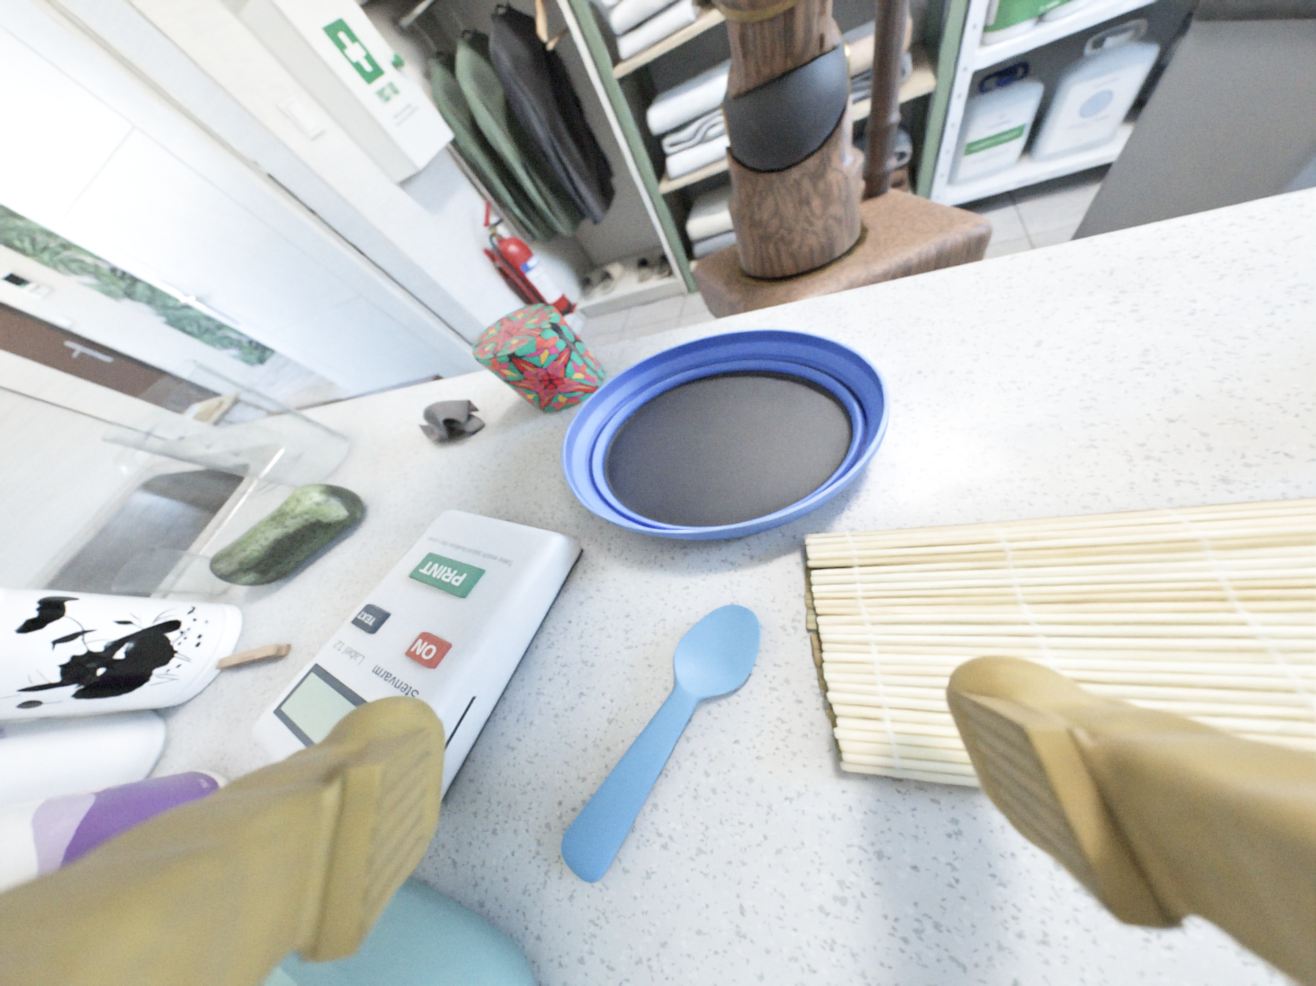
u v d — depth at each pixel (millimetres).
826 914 129
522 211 1608
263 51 962
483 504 305
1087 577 140
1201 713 115
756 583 193
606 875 157
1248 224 189
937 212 597
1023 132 1224
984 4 952
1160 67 1151
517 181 1592
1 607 250
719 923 137
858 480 199
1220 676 117
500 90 1347
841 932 126
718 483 226
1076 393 180
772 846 142
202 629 323
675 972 135
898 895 125
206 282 1467
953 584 155
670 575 213
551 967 149
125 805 219
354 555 338
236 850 51
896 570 164
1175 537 135
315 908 62
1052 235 1257
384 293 1404
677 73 1419
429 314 1510
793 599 182
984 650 142
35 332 3041
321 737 185
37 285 3045
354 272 1328
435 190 1376
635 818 163
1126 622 132
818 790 145
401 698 100
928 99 1399
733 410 249
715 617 185
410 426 420
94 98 920
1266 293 171
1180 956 102
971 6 958
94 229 1294
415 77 1279
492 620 196
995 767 82
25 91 925
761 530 198
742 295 681
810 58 420
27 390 668
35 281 3053
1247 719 112
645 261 1991
